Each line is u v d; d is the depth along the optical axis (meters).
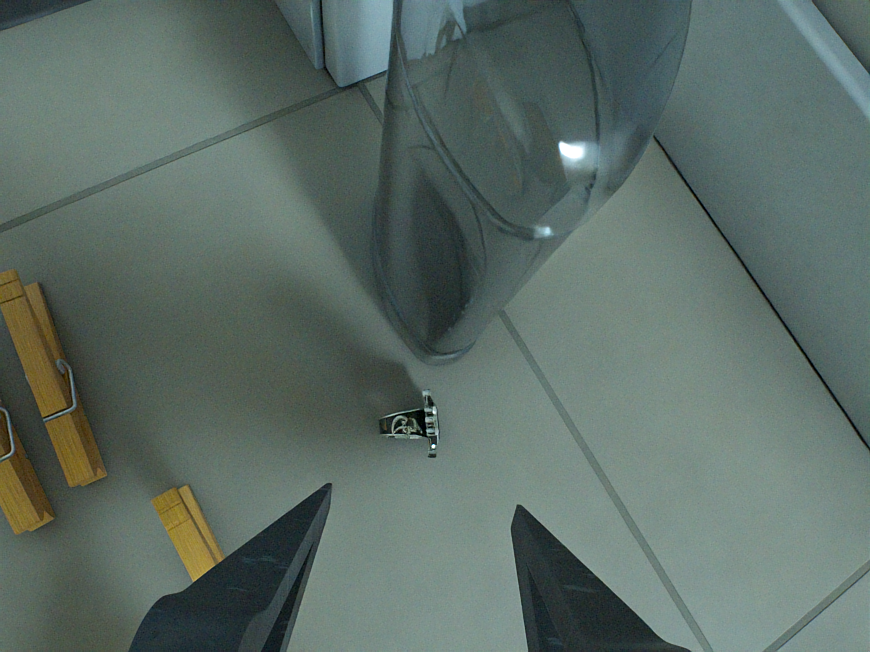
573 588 0.140
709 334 0.257
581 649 0.125
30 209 0.229
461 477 0.226
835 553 0.240
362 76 0.261
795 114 0.210
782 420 0.252
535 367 0.242
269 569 0.131
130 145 0.241
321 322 0.234
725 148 0.245
